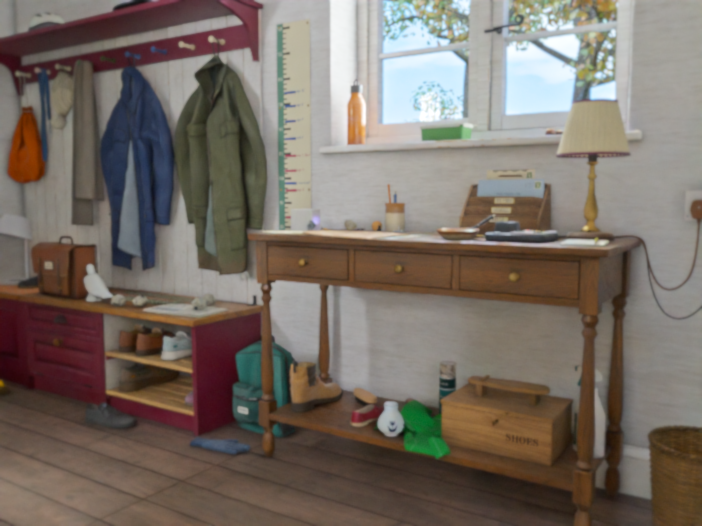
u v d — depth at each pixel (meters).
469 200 2.218
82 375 2.984
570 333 2.173
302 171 2.713
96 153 3.353
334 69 2.615
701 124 1.917
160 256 3.208
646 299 2.037
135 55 3.119
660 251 2.005
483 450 2.010
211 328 2.634
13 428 2.696
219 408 2.695
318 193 2.680
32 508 2.007
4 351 3.337
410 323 2.498
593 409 1.752
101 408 2.734
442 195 2.382
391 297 2.534
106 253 3.430
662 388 2.034
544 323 2.218
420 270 1.983
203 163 2.901
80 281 3.061
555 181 2.159
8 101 3.719
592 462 1.930
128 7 2.806
